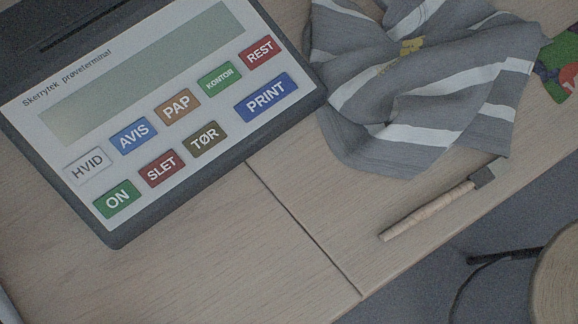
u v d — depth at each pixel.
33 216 0.599
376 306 1.463
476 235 1.531
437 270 1.497
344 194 0.614
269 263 0.587
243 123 0.591
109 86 0.559
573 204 1.566
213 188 0.613
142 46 0.568
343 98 0.628
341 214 0.606
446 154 0.632
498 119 0.633
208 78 0.581
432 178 0.622
